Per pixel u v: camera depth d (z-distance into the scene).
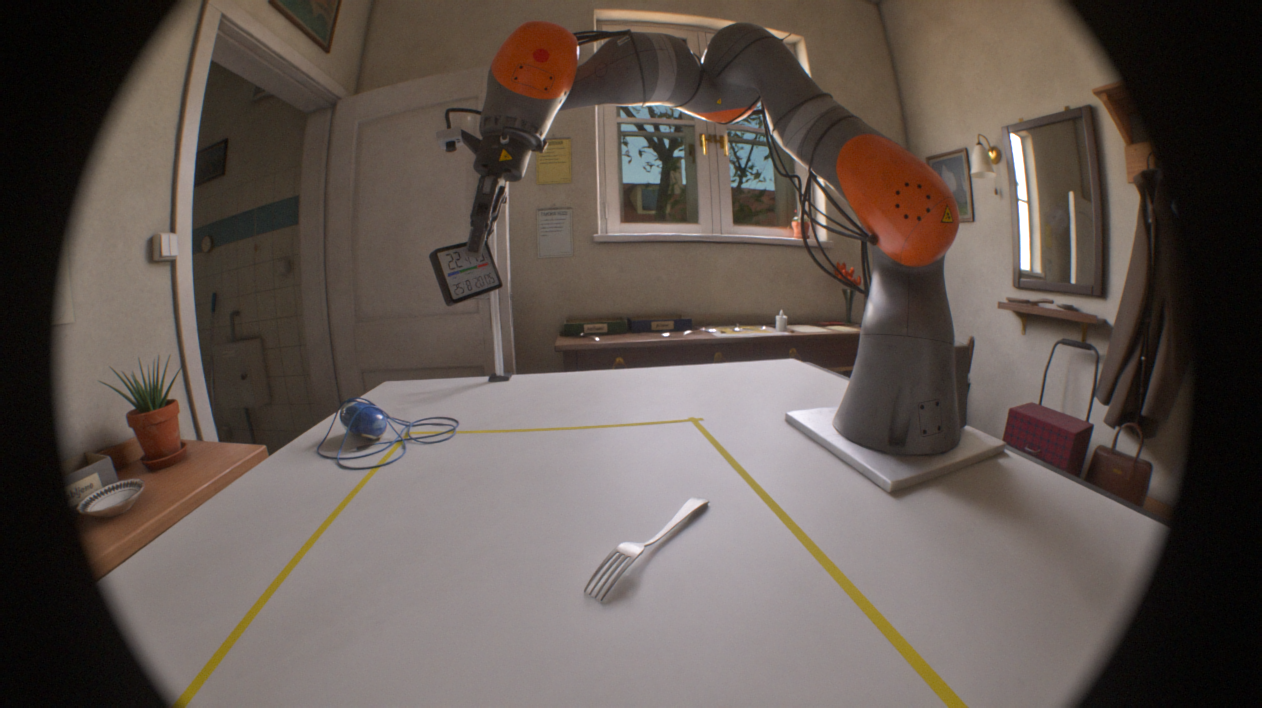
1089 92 0.611
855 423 0.568
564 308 1.728
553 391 0.992
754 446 0.626
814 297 1.844
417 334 1.488
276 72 0.859
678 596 0.315
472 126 1.355
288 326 1.572
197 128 0.554
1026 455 0.442
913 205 0.424
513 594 0.317
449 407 0.872
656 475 0.551
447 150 0.495
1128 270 0.600
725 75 0.600
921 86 1.486
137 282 0.466
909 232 0.444
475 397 0.950
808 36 1.569
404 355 1.499
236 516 0.354
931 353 0.486
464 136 0.488
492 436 0.703
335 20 1.027
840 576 0.308
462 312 1.498
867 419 0.548
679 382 1.040
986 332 1.414
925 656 0.191
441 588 0.315
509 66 0.448
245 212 1.415
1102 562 0.186
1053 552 0.232
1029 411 0.985
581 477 0.551
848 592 0.285
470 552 0.375
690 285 1.768
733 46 0.553
